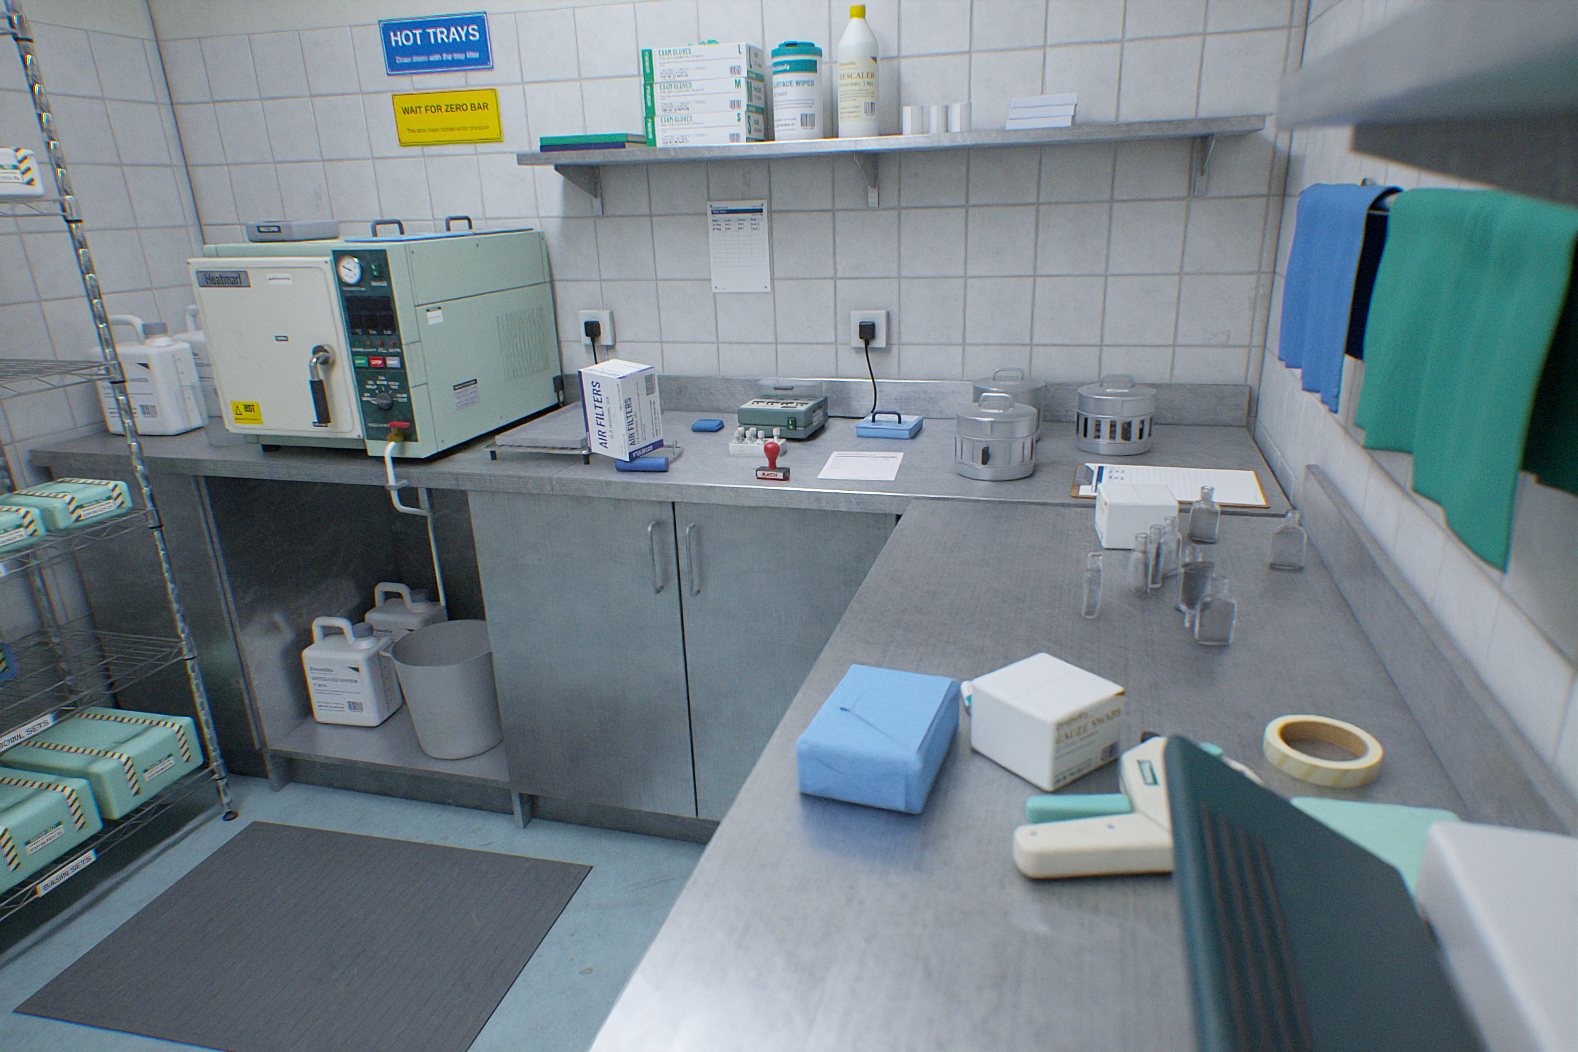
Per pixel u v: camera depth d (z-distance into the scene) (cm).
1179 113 205.3
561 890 217.1
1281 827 56.5
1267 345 211.5
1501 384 64.5
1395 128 43.9
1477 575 93.4
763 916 76.8
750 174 233.3
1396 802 88.2
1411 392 86.8
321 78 255.6
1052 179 215.8
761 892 79.4
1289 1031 41.2
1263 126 182.8
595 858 227.9
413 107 250.8
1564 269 58.4
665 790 221.3
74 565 251.5
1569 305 64.4
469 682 238.3
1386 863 59.0
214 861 231.7
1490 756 82.7
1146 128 188.0
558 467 206.3
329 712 262.2
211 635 244.9
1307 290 130.2
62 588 249.0
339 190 264.6
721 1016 67.7
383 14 245.7
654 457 200.0
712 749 214.1
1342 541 132.4
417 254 203.2
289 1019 186.3
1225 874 49.4
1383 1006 46.4
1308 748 96.7
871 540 188.0
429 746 245.3
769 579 196.8
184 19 261.0
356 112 256.0
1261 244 208.9
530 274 243.9
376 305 199.9
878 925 66.7
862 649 120.3
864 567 190.3
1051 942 64.7
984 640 121.6
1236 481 179.0
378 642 261.0
